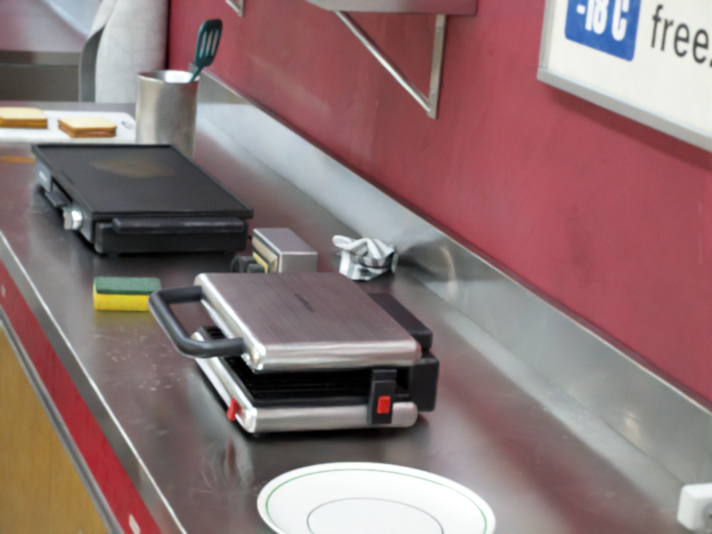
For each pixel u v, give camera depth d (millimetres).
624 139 2183
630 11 2141
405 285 2721
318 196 3190
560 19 2314
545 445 2099
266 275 2261
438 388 2266
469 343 2462
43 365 2592
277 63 3476
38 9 5328
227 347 2013
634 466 2057
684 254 2055
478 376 2326
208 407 2126
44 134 3525
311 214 3113
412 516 1844
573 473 2019
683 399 2018
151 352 2307
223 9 3823
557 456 2067
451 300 2635
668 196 2086
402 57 2862
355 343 2024
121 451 2024
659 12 2076
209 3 3926
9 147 3432
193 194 2893
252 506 1850
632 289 2171
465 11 2577
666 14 2062
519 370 2365
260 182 3323
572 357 2273
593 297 2266
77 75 4629
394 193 2889
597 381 2210
